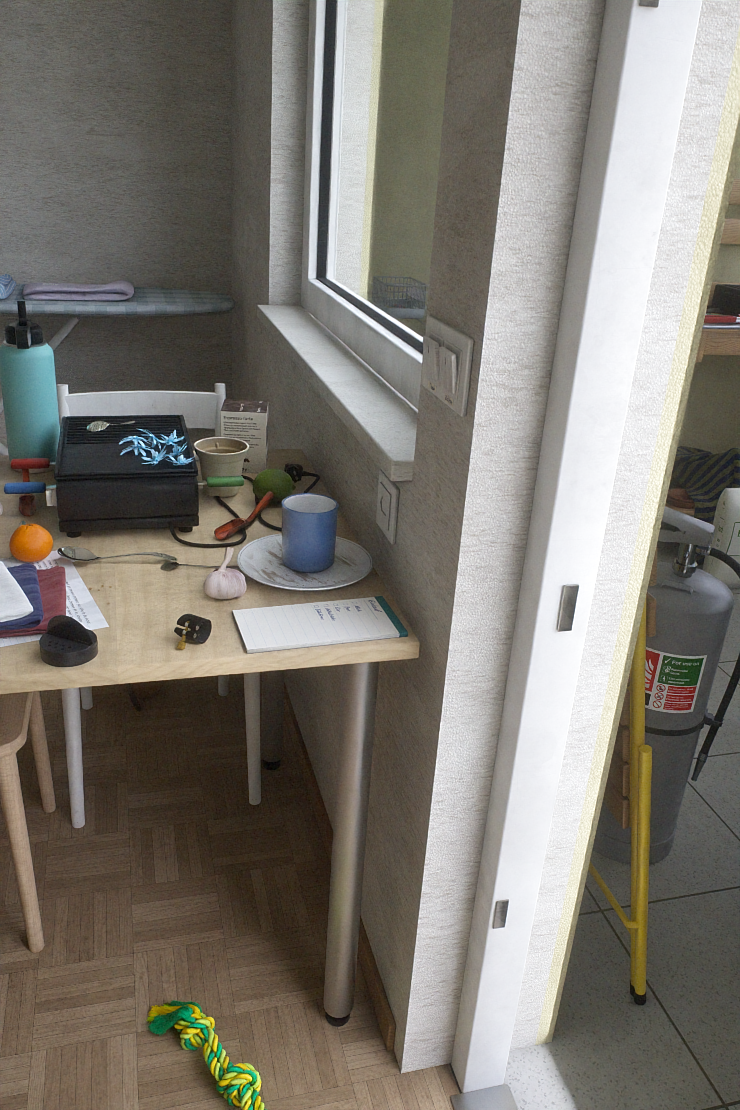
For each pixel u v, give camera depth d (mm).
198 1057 1424
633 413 1027
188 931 1647
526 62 840
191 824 1903
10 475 1612
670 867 1872
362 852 1340
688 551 1668
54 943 1606
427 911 1282
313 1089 1387
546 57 842
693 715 1733
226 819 1923
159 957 1592
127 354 2926
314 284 2093
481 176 925
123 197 2731
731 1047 1497
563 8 828
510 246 909
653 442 1050
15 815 1462
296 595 1254
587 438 963
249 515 1508
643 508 1086
